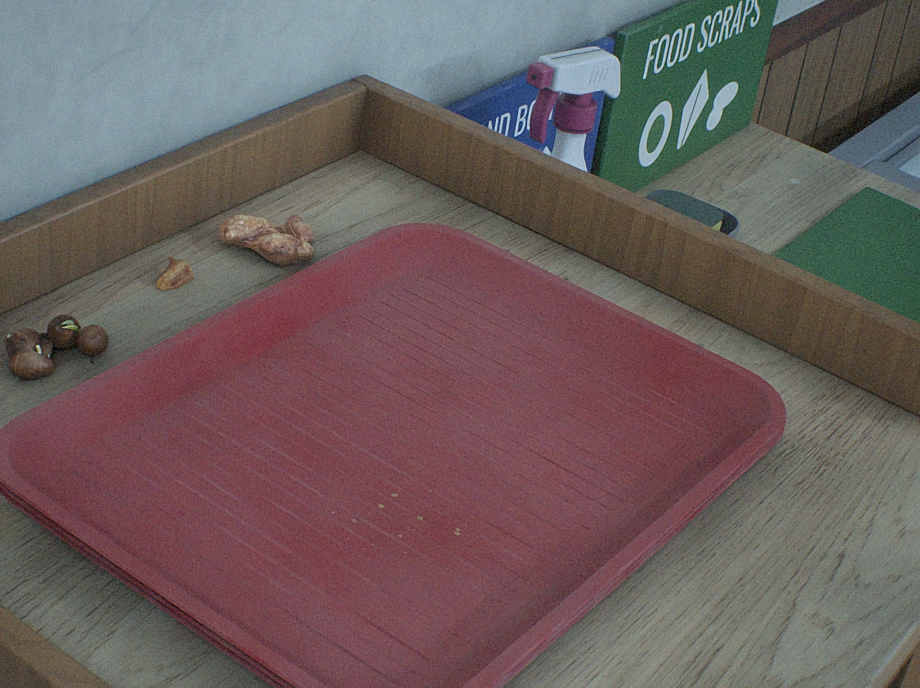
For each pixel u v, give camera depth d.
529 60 1.485
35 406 0.961
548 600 0.849
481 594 0.858
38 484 0.873
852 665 0.864
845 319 1.082
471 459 0.955
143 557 0.844
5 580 0.834
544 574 0.878
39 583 0.836
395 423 0.974
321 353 1.025
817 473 1.007
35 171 1.035
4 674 0.730
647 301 1.153
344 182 1.241
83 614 0.822
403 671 0.803
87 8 1.010
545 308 1.097
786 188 1.796
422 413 0.986
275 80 1.197
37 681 0.714
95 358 1.009
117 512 0.872
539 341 1.070
